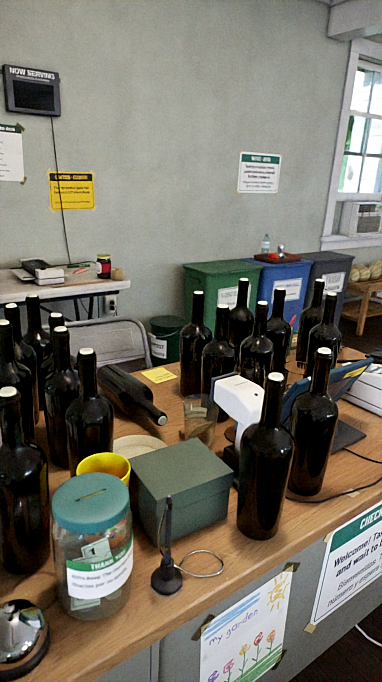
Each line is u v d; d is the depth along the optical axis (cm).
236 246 346.8
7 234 248.6
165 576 61.2
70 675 50.8
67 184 258.4
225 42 286.3
